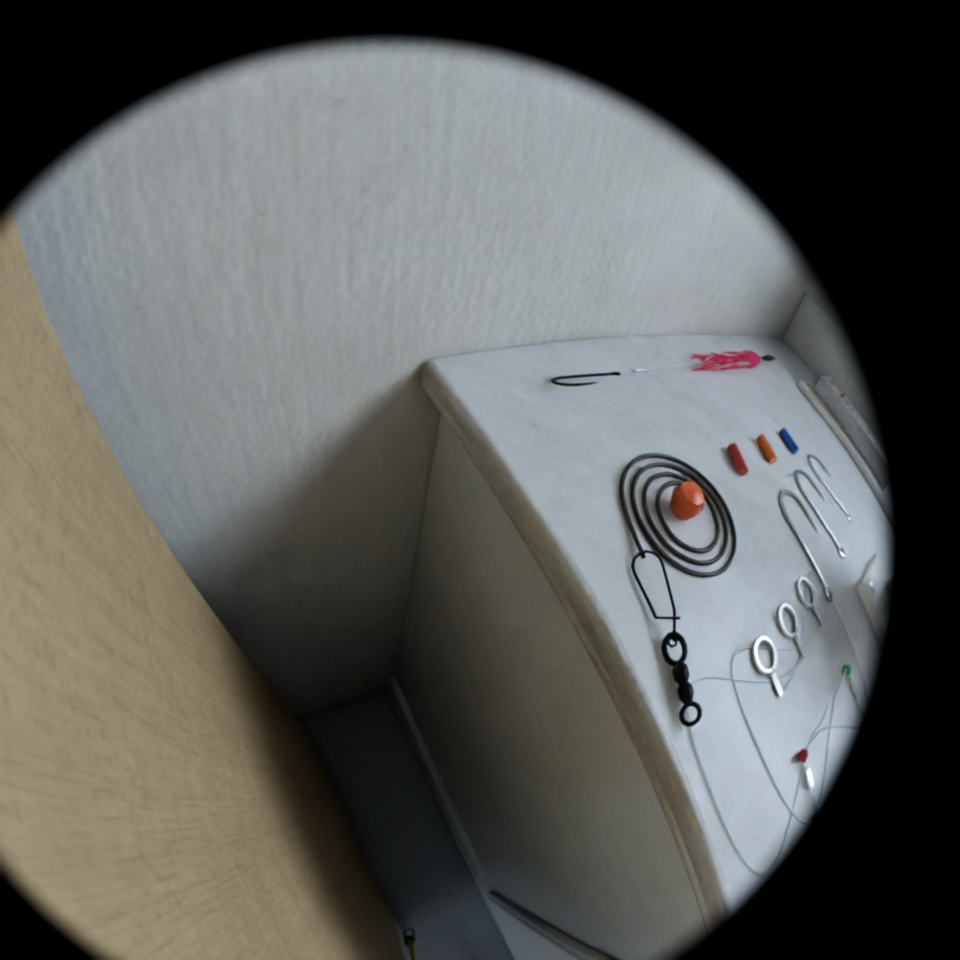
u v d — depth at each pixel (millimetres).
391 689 1019
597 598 219
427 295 265
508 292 282
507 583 346
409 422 364
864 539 254
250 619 537
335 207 192
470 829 768
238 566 436
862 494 289
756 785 159
